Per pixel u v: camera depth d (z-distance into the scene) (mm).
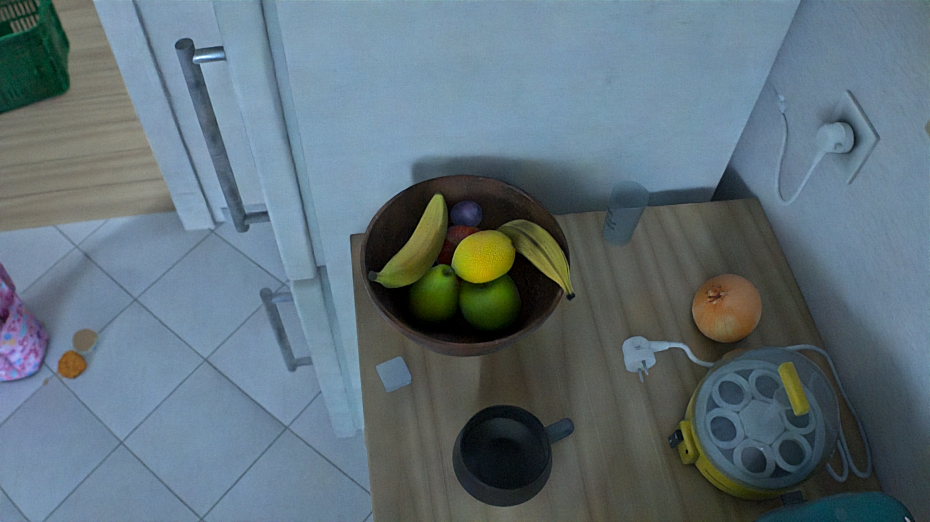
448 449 800
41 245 2020
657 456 803
